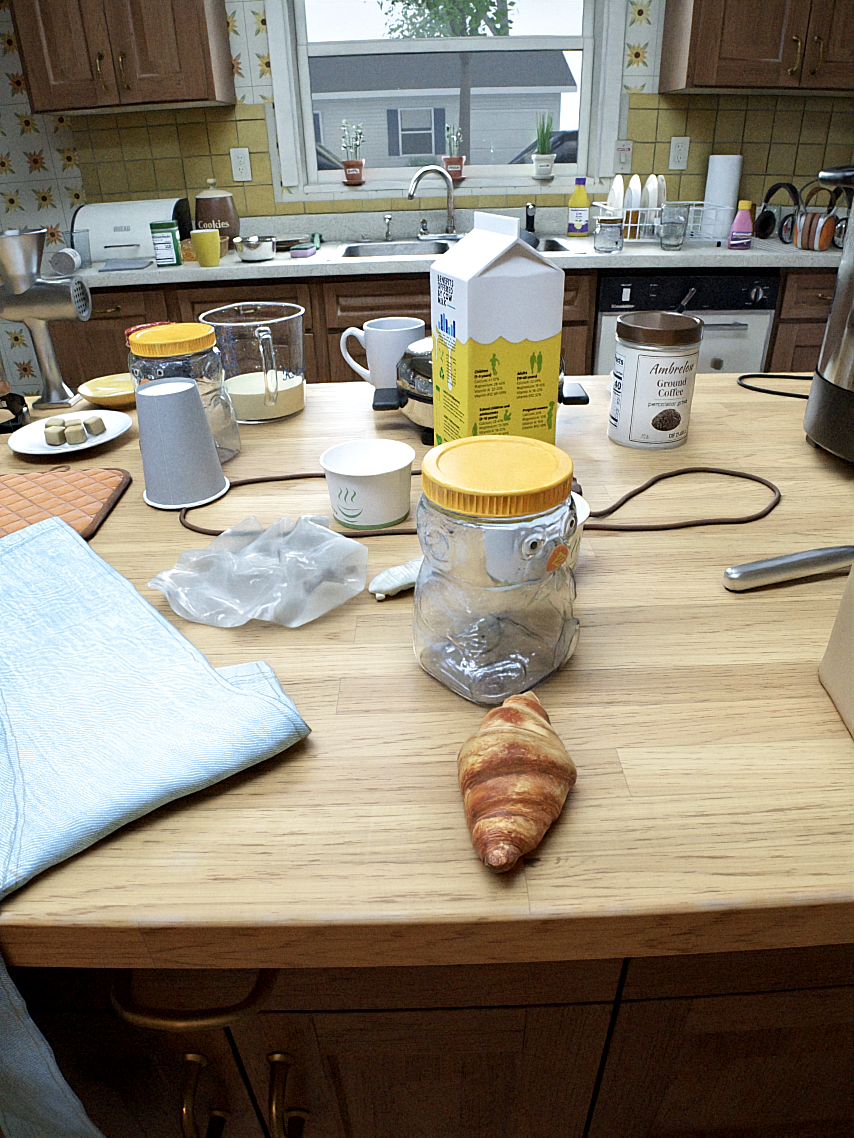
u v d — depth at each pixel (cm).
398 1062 52.8
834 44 221.0
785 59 223.1
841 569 60.4
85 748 43.5
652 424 82.6
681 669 49.7
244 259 234.0
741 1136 61.3
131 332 87.5
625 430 84.6
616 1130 58.8
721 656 50.8
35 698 48.0
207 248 225.7
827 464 79.6
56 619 56.5
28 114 255.8
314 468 82.1
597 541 65.7
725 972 46.2
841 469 78.4
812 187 271.4
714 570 60.8
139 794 38.4
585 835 38.1
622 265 228.1
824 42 220.4
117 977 42.5
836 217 245.4
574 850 37.3
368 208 274.8
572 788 40.9
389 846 37.9
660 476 76.7
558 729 45.1
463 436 65.2
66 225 276.1
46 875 36.5
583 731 44.8
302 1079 52.9
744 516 69.2
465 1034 49.6
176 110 256.1
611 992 47.1
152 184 268.7
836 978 47.1
